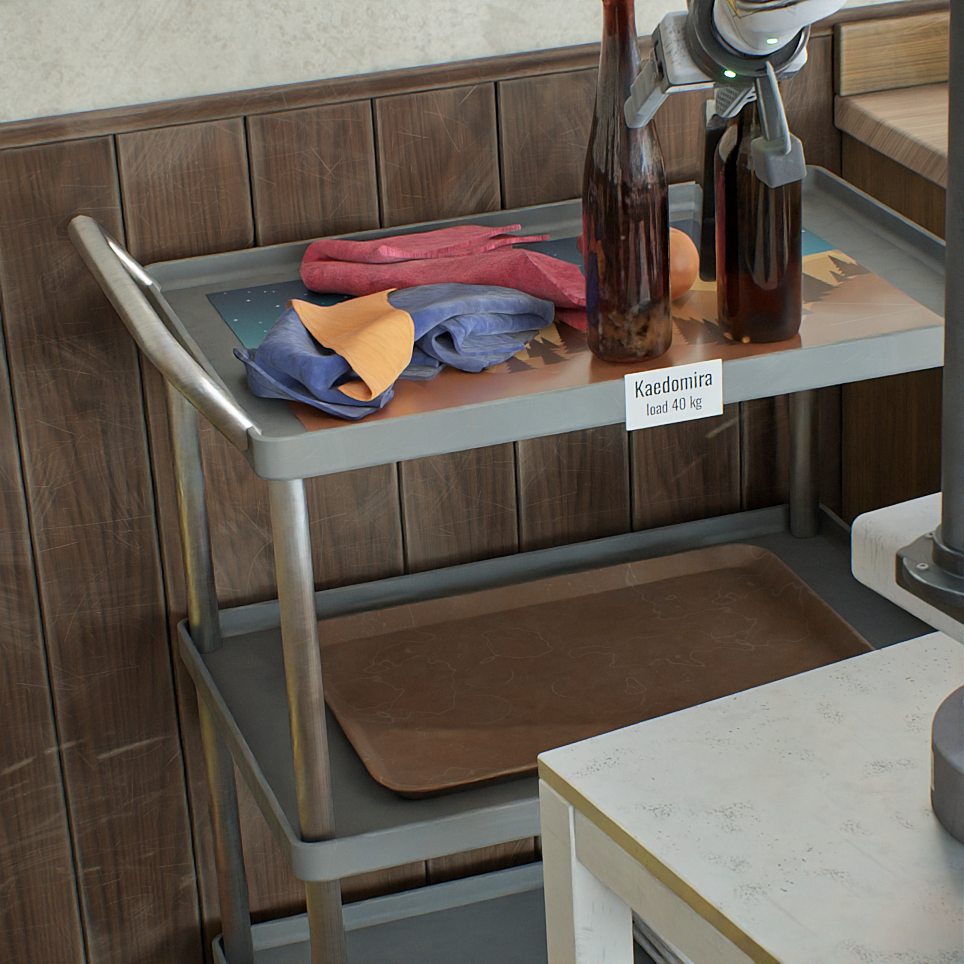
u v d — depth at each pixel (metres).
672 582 2.258
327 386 1.842
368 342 1.848
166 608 2.273
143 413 2.192
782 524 2.354
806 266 2.058
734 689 2.077
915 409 2.245
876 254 2.078
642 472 2.357
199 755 2.323
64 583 2.224
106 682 2.269
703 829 1.492
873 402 2.324
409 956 2.319
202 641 2.189
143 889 2.354
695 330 1.942
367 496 2.281
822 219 2.165
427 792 1.943
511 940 2.333
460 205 2.210
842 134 2.289
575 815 1.557
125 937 2.367
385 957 2.320
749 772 1.548
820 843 1.472
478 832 1.901
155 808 2.329
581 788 1.541
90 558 2.223
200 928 2.389
